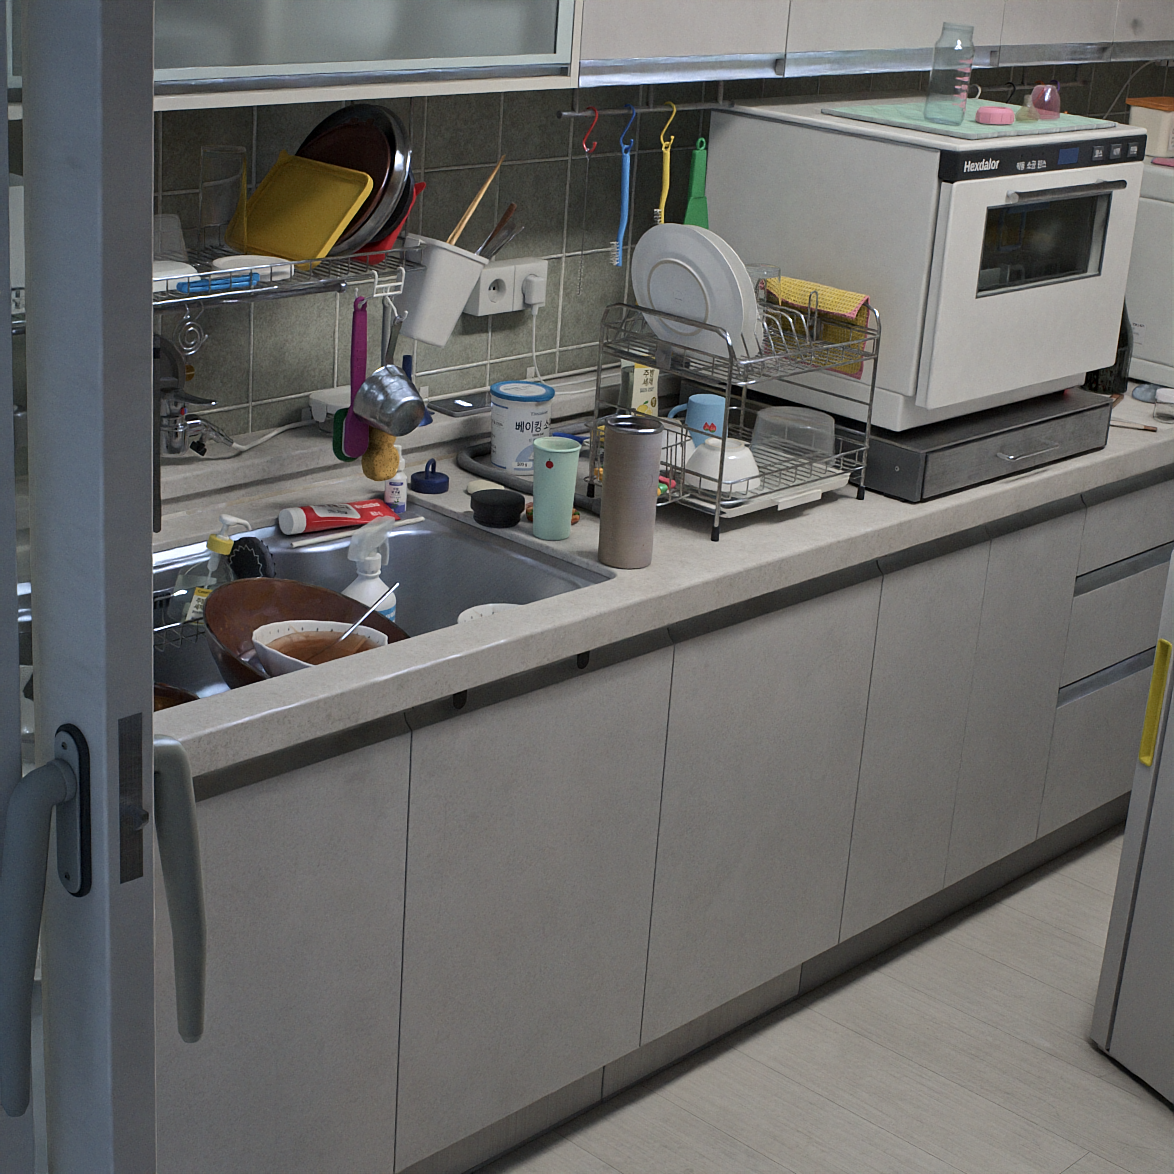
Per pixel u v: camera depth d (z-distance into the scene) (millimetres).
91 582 1342
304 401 3212
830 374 3334
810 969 3528
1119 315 3564
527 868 2799
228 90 2555
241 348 3095
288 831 2457
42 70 1267
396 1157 2769
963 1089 3296
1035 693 3693
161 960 2368
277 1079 2561
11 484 1336
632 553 2881
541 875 2825
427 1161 2926
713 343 3019
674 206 3702
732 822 3119
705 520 3118
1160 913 3253
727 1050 3359
